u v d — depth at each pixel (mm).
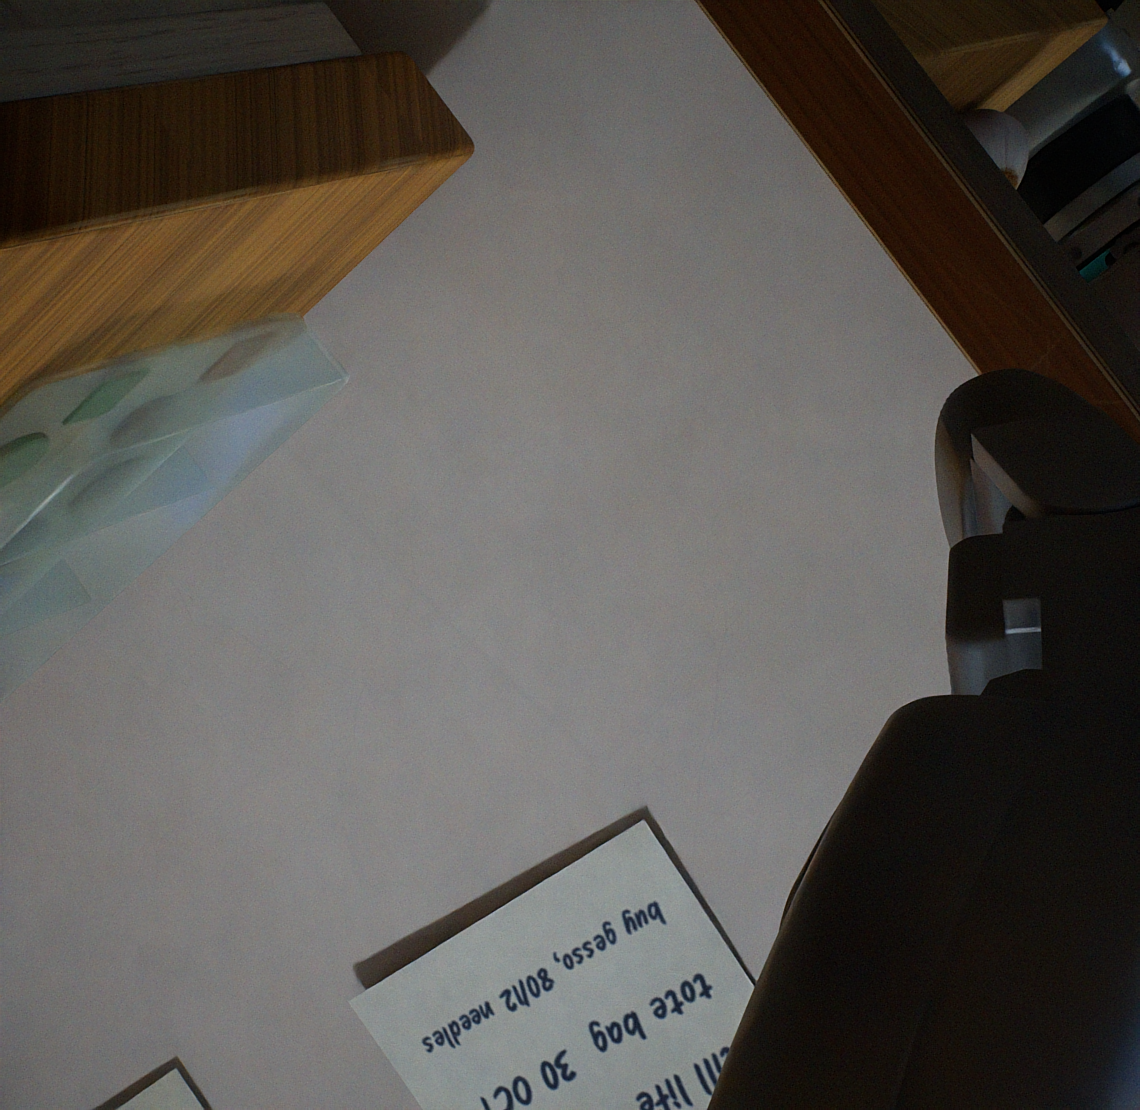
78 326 670
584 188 782
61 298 641
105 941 929
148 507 825
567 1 771
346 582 850
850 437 762
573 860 836
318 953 888
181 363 724
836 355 759
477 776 845
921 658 768
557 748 829
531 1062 857
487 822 847
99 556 892
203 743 890
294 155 693
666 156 768
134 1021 931
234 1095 918
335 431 839
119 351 713
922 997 190
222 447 808
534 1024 852
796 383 766
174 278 686
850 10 716
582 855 834
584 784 828
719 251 767
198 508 870
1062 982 188
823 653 781
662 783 815
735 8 719
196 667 884
